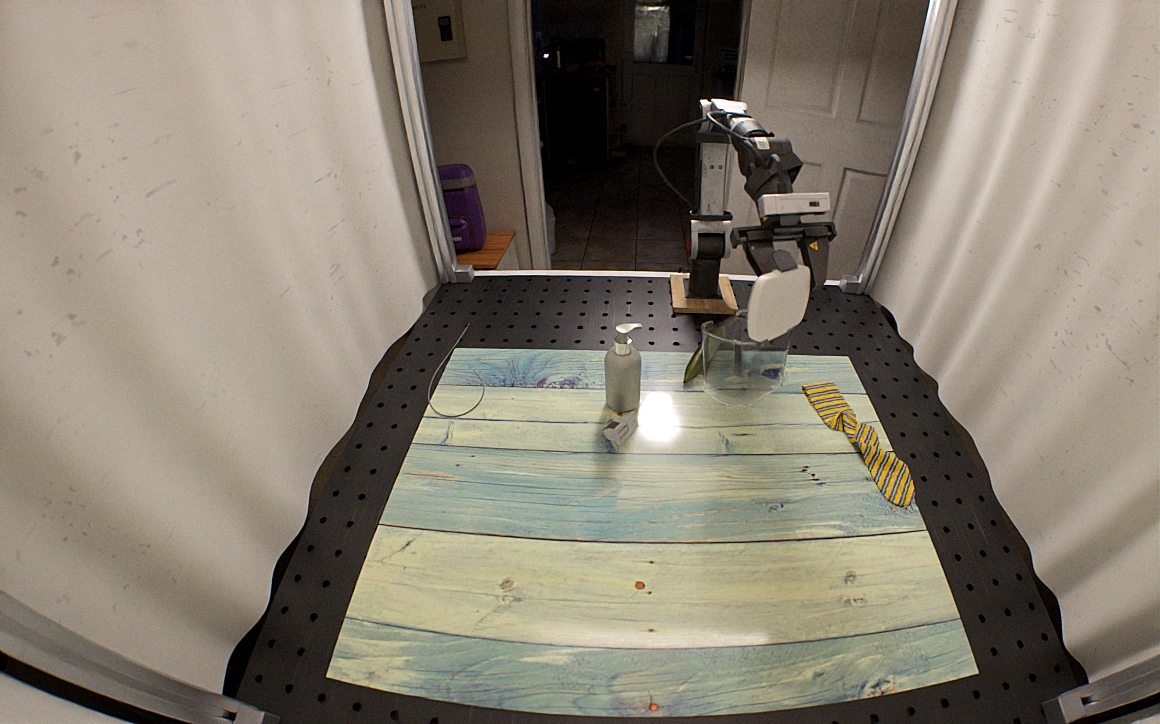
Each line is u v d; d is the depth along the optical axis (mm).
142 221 313
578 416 767
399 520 595
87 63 207
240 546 453
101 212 256
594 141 4240
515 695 433
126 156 279
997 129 622
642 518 622
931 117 798
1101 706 321
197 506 391
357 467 663
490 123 1733
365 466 666
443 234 1002
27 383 194
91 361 265
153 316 331
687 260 2764
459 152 1814
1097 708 325
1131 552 381
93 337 266
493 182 1917
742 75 1598
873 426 761
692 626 506
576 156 4124
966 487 658
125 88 257
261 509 493
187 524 366
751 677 456
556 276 1126
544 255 2181
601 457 703
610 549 584
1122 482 406
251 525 478
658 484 667
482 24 1453
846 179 1740
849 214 1835
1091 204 457
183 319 379
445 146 1791
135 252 304
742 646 485
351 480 643
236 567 431
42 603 186
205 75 344
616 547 587
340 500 613
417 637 472
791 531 607
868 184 1728
